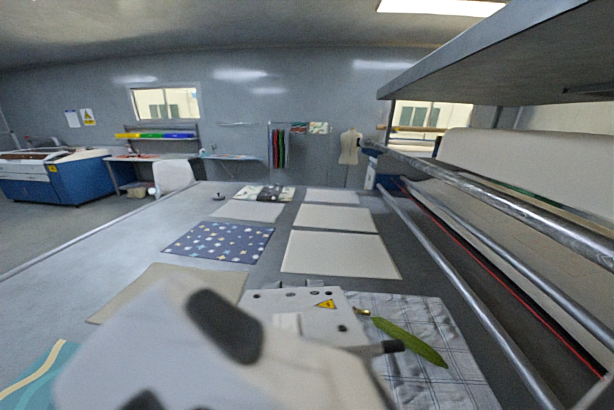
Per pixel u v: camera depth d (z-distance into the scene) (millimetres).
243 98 3352
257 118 3474
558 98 916
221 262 770
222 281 674
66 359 402
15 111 3915
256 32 2572
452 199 1155
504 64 537
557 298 445
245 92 3306
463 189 386
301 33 2587
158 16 2087
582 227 194
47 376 363
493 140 906
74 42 2614
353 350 105
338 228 1047
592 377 362
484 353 445
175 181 2679
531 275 524
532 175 704
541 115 2594
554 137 644
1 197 3552
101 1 1714
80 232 2487
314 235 977
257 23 2321
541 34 340
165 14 2053
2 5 1568
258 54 3036
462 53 520
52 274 655
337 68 3006
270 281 683
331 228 1046
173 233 960
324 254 834
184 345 52
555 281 531
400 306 588
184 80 3318
